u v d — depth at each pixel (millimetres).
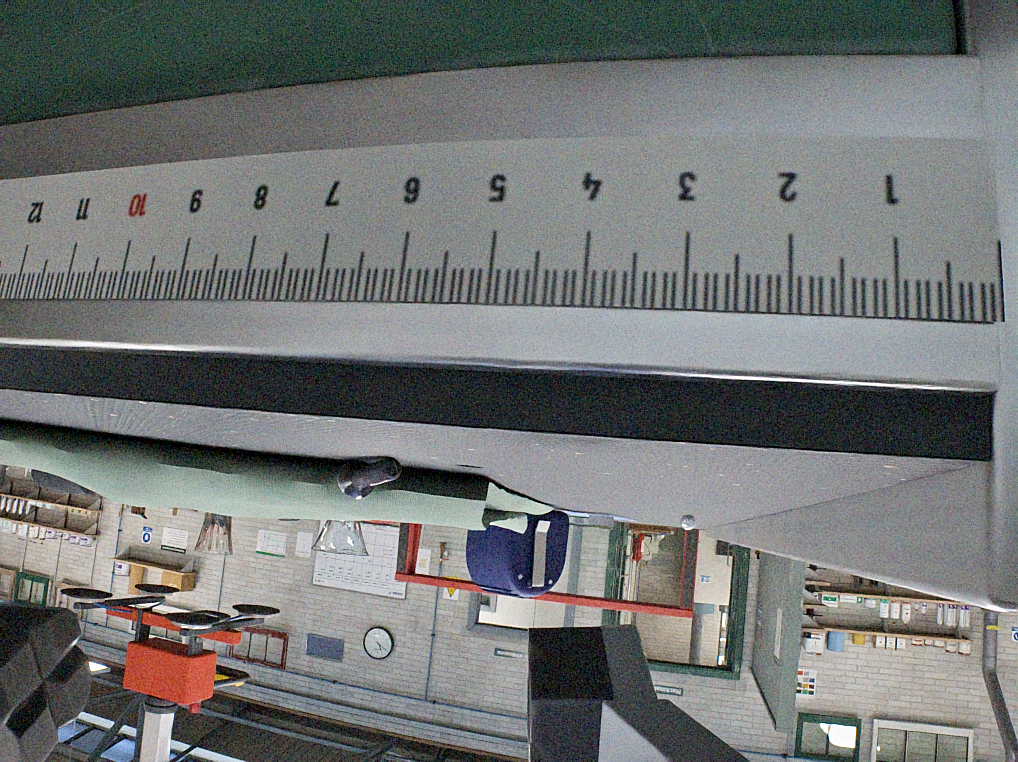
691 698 7186
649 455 89
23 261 96
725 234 70
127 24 106
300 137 87
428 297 77
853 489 110
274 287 83
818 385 67
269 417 92
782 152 70
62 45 110
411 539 2366
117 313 89
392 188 81
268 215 85
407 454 137
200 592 8917
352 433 102
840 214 67
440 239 78
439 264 78
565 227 75
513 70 81
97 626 9241
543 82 79
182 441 184
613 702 79
